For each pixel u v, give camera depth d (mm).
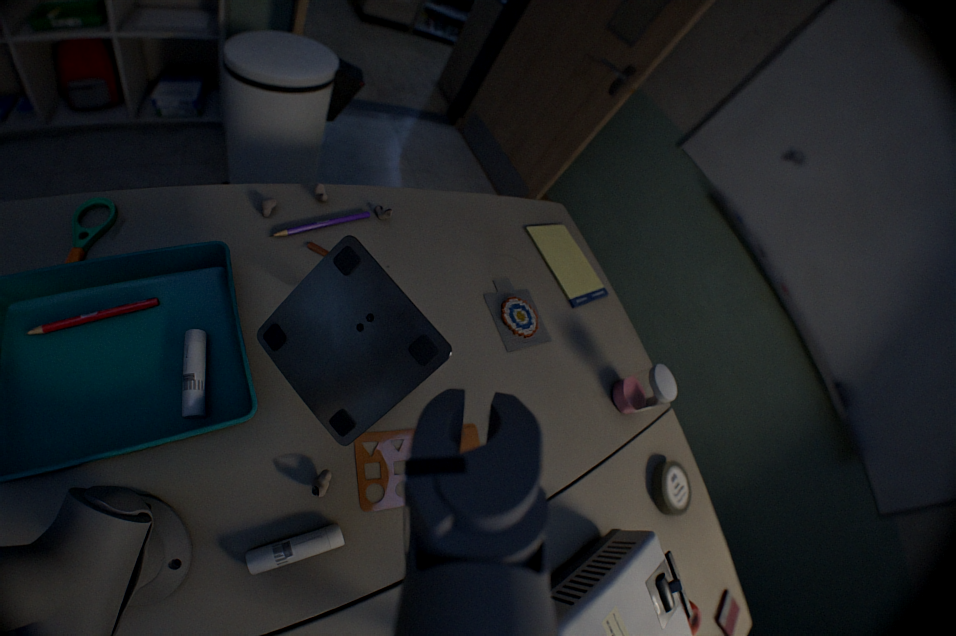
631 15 1428
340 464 344
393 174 1738
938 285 599
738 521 1295
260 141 862
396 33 2922
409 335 277
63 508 130
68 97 882
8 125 754
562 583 338
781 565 1074
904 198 664
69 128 945
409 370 277
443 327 497
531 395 507
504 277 610
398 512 344
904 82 562
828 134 849
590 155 1885
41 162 855
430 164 1931
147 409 272
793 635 940
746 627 451
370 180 1639
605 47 1251
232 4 1080
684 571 462
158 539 209
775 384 1173
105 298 293
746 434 1289
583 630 263
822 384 996
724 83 1155
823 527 938
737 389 1328
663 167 1517
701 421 1493
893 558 656
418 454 151
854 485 851
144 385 281
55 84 861
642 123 1559
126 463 241
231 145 897
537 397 510
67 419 224
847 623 742
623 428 563
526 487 133
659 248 1618
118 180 1013
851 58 690
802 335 1065
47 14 634
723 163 1247
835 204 885
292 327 291
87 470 218
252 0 1105
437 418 181
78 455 217
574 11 1317
